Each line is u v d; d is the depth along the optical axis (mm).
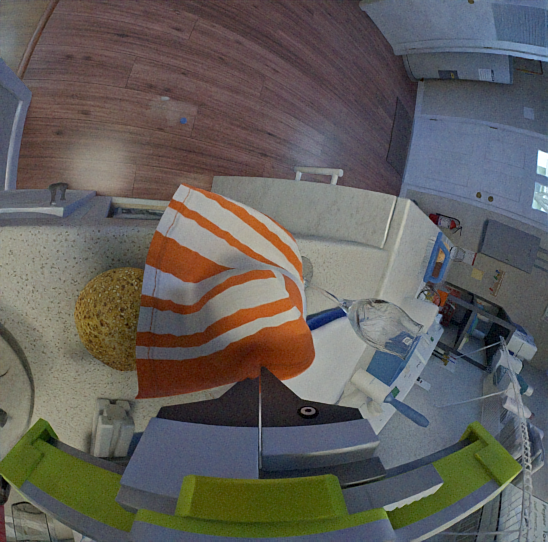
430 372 1067
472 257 1805
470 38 764
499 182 1484
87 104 511
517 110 1100
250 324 120
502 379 714
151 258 120
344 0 878
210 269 160
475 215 1743
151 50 551
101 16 326
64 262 95
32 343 87
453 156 1829
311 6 804
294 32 860
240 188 792
